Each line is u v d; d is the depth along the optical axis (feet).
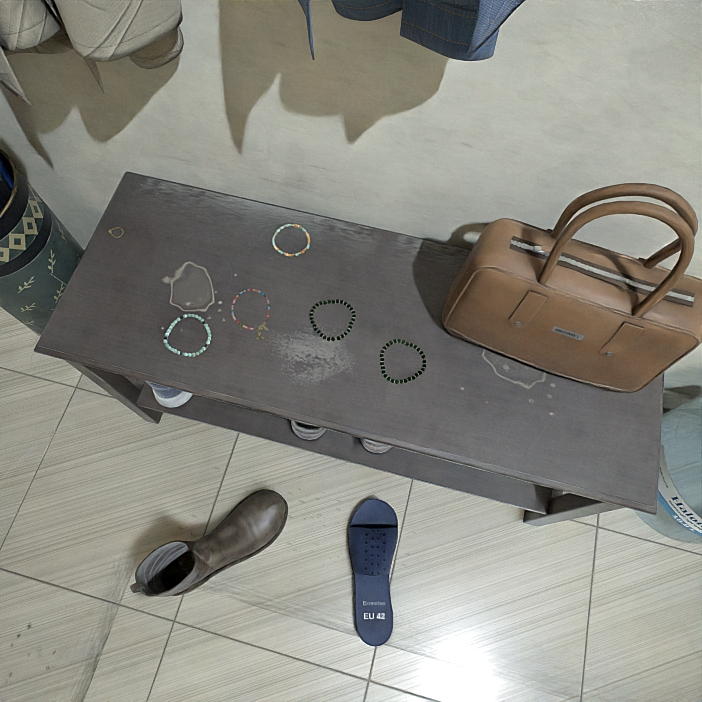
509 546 3.779
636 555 3.759
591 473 2.465
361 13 1.760
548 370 2.529
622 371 2.332
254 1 1.965
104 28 1.672
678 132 2.001
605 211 1.722
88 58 1.750
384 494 3.901
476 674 3.494
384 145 2.448
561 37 1.794
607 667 3.511
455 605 3.641
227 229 2.930
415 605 3.640
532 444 2.512
